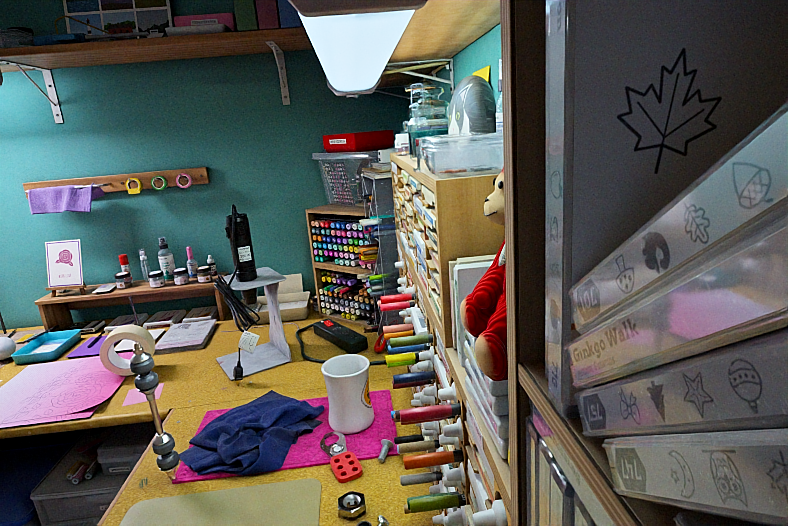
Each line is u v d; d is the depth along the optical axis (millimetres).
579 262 155
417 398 776
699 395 99
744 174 80
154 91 1472
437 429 611
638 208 152
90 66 1440
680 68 142
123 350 1364
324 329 1314
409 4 272
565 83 142
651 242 107
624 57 139
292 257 1640
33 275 1584
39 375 1249
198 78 1473
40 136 1478
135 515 751
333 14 277
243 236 1145
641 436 121
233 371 1121
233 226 1123
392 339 577
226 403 1050
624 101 143
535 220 197
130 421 1036
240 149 1536
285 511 733
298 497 759
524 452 225
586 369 145
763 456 80
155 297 1614
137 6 1387
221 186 1560
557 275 161
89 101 1464
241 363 1220
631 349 119
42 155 1492
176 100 1483
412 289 751
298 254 1639
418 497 495
